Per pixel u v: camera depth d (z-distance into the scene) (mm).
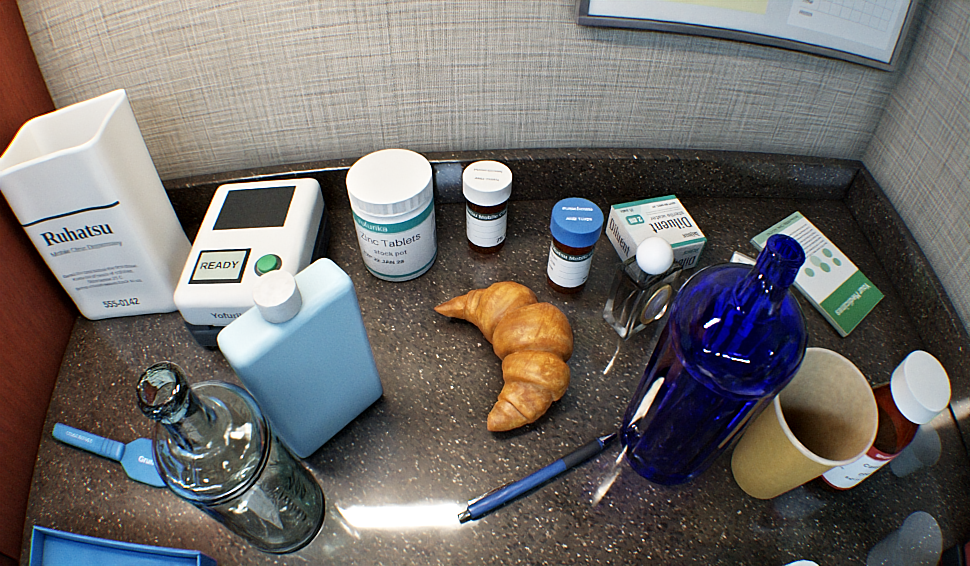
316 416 367
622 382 444
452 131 525
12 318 358
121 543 303
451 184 553
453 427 417
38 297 403
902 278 499
